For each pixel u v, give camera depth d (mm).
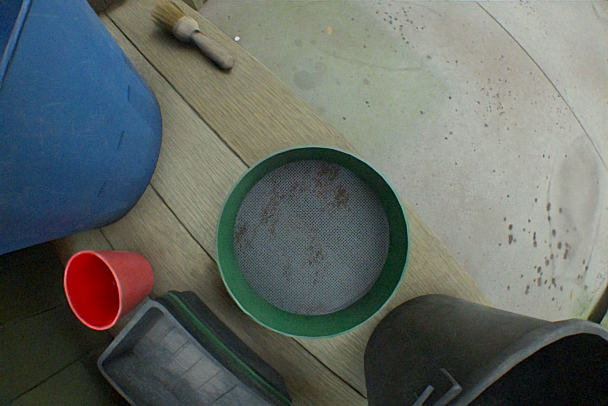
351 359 320
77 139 163
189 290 325
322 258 315
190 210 332
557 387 167
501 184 533
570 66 559
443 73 549
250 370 257
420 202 530
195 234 330
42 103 117
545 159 538
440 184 533
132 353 276
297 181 321
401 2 562
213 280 326
